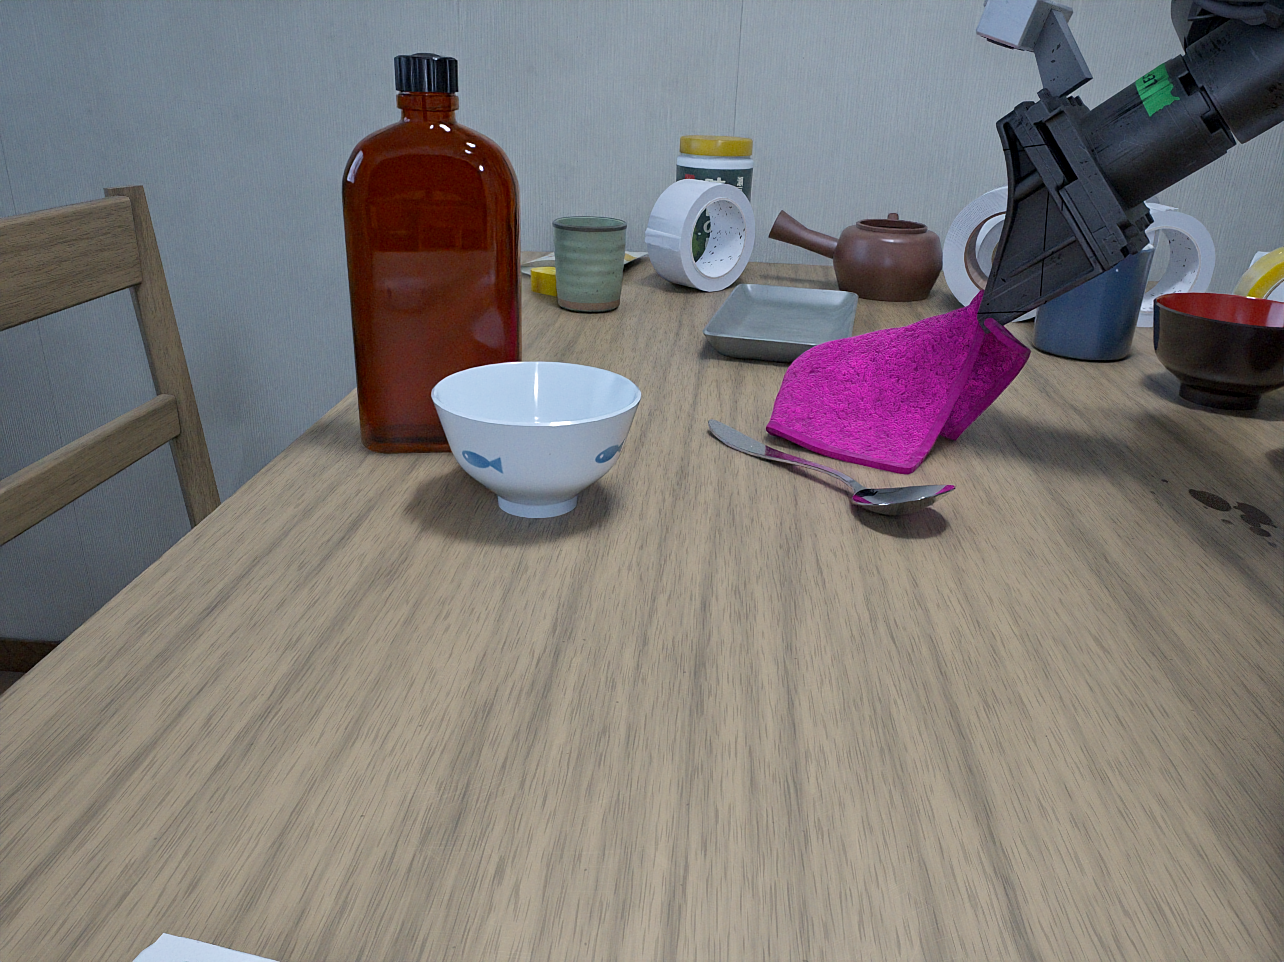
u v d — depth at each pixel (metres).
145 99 1.234
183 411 0.933
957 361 0.611
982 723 0.357
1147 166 0.515
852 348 0.635
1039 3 0.503
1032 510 0.535
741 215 1.026
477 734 0.341
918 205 1.213
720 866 0.289
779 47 1.159
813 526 0.507
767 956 0.260
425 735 0.340
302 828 0.297
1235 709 0.370
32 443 1.425
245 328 1.336
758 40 1.158
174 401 0.916
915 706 0.365
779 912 0.274
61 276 0.773
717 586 0.445
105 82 1.230
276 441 1.396
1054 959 0.262
